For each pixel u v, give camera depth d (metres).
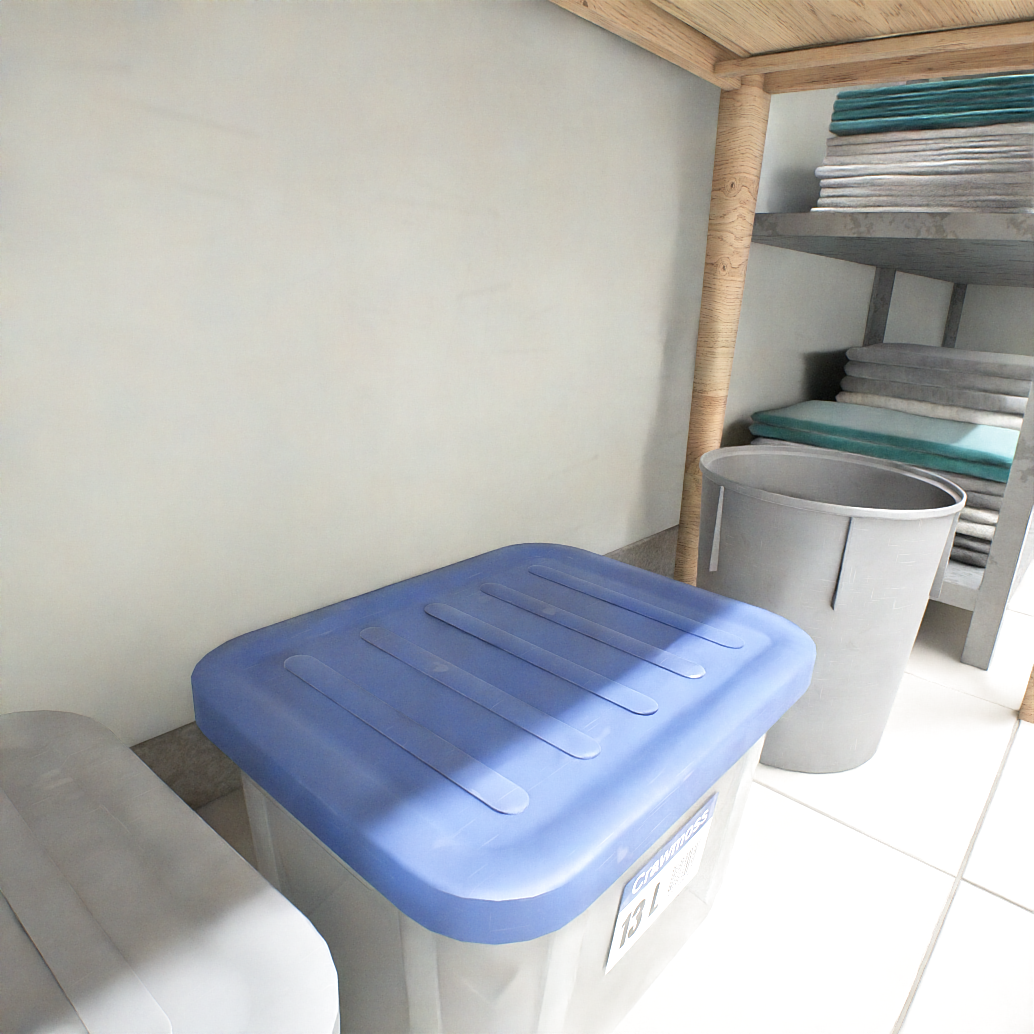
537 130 0.711
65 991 0.213
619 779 0.323
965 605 0.895
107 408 0.477
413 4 0.573
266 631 0.439
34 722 0.337
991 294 2.130
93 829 0.280
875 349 1.291
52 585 0.477
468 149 0.652
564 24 0.703
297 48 0.512
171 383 0.505
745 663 0.439
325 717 0.364
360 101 0.560
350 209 0.578
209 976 0.224
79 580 0.489
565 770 0.334
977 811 0.637
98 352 0.464
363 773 0.322
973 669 0.894
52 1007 0.209
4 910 0.241
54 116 0.414
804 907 0.529
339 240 0.577
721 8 0.646
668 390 1.022
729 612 0.502
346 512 0.649
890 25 0.653
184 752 0.571
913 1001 0.456
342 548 0.655
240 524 0.572
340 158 0.560
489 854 0.276
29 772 0.309
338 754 0.335
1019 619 1.047
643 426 0.995
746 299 1.138
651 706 0.385
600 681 0.406
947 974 0.475
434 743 0.344
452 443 0.728
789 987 0.464
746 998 0.456
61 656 0.492
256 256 0.529
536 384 0.803
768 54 0.757
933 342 2.134
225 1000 0.217
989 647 0.883
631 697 0.392
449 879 0.263
